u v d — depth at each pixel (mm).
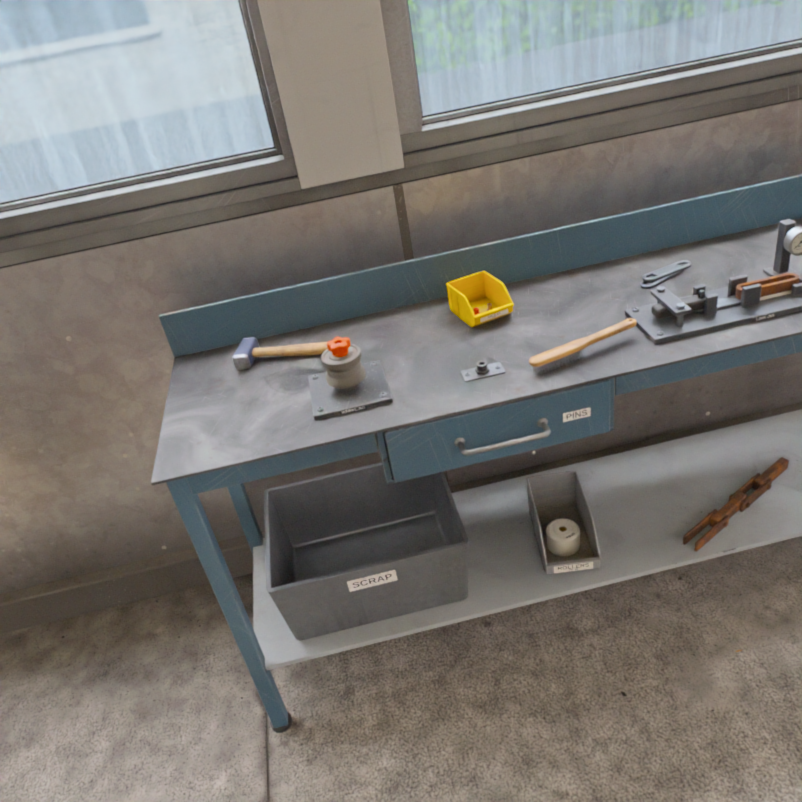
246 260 1902
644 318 1615
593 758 1734
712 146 1963
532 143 1870
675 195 2020
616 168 1948
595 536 1856
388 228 1924
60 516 2226
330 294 1830
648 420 2438
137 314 1928
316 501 2064
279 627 1896
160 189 1773
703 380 2389
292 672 2072
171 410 1631
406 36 1690
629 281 1804
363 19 1645
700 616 2015
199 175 1786
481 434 1499
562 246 1873
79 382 2002
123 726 2010
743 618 1988
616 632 2014
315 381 1615
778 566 2114
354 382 1527
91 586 2328
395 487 2086
